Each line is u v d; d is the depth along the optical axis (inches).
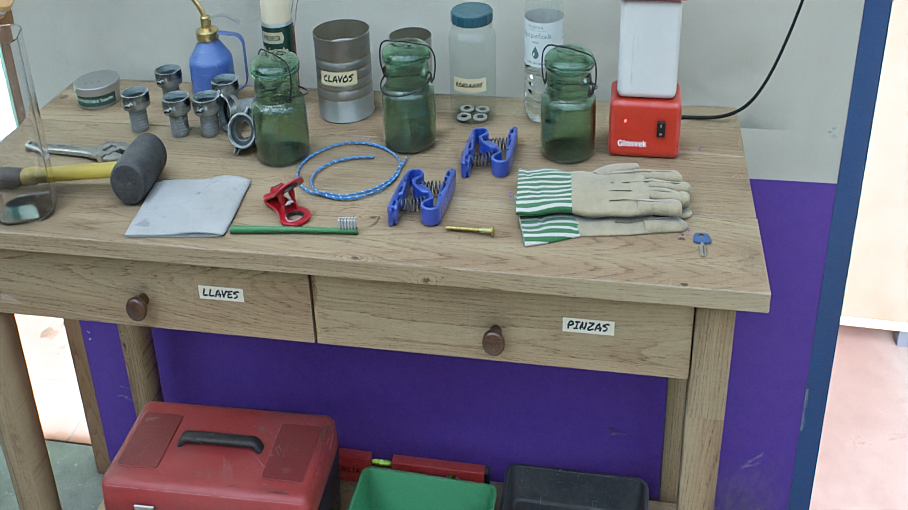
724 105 62.81
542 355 50.54
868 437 88.28
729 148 56.83
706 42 61.36
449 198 52.64
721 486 75.27
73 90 68.40
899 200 92.50
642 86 54.76
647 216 50.05
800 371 69.68
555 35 58.08
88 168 55.18
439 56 65.36
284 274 51.71
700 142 57.62
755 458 73.56
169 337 80.28
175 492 64.03
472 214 51.78
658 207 49.44
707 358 48.35
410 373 76.81
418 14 64.43
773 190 64.45
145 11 68.40
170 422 69.06
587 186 51.45
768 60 61.05
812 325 67.98
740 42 60.93
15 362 59.48
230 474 64.67
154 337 80.61
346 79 60.68
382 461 73.35
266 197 53.03
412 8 64.34
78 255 54.01
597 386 73.74
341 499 72.97
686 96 63.07
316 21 66.11
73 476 88.47
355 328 52.25
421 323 51.24
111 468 65.61
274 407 81.14
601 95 64.20
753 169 64.21
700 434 50.32
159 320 54.77
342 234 50.65
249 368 79.93
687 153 56.57
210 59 62.98
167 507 64.58
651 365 49.45
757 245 48.09
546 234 49.25
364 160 57.55
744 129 63.20
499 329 50.21
